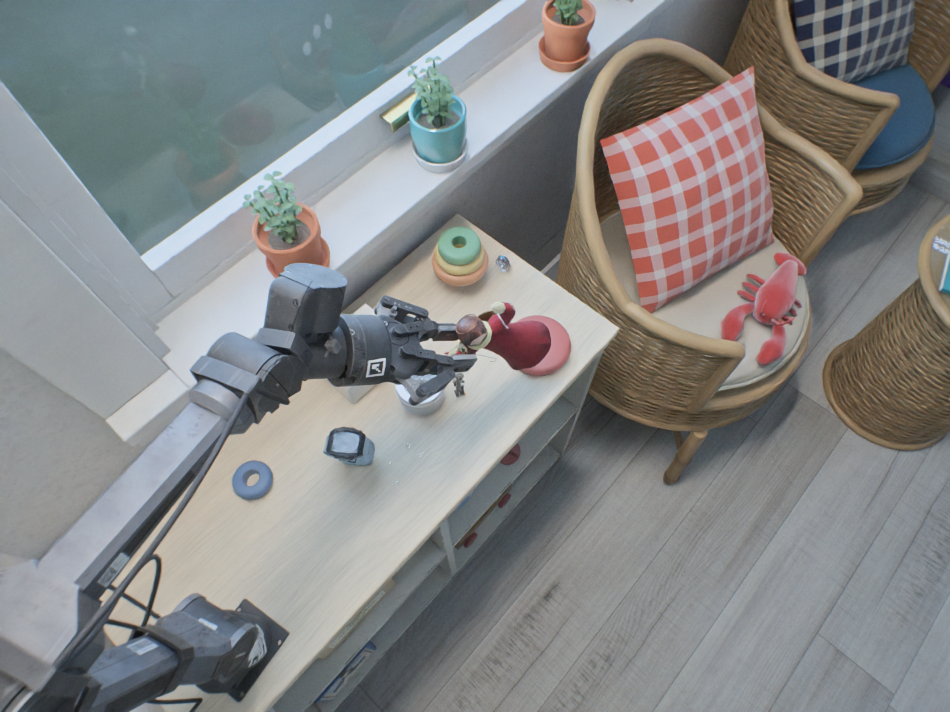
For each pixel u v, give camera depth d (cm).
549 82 101.2
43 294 58.8
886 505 149.2
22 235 53.8
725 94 112.3
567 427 135.7
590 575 142.9
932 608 138.6
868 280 178.7
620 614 139.0
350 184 91.8
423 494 86.9
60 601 40.3
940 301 117.2
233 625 66.3
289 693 102.1
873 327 146.0
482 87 100.9
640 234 113.8
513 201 128.6
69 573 41.4
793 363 126.8
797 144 120.8
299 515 85.8
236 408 48.4
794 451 155.7
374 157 94.1
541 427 122.7
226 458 89.7
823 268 180.8
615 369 122.2
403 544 83.8
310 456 89.7
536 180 130.8
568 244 118.3
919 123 147.5
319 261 82.9
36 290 58.0
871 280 178.7
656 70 112.6
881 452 155.3
